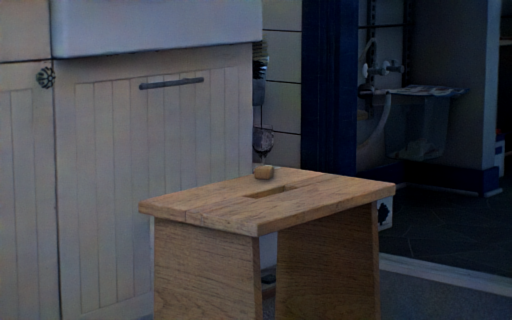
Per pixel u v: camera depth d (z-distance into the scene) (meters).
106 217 2.198
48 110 2.050
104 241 2.201
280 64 3.256
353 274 1.814
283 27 3.230
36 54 2.013
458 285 2.919
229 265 1.565
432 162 4.167
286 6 3.212
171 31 2.236
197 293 1.614
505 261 3.167
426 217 3.714
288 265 1.901
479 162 4.038
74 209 2.127
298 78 3.220
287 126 3.271
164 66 2.282
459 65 4.037
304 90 3.201
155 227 1.652
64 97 2.075
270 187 1.743
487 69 3.980
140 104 2.238
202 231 1.590
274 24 3.250
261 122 3.335
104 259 2.206
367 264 1.793
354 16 3.167
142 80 2.235
